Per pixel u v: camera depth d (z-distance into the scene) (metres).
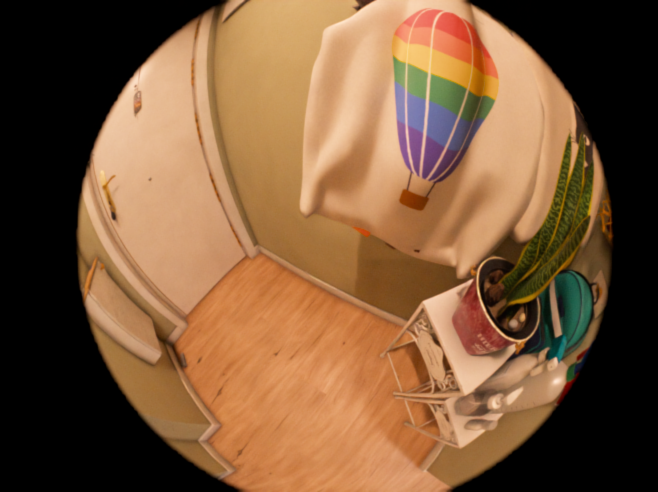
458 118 0.124
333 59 0.135
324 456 0.326
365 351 0.780
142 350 0.248
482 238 0.224
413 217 0.230
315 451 0.348
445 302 0.326
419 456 0.266
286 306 0.983
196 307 0.908
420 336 0.353
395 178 0.194
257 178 0.753
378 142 0.206
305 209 0.308
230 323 0.864
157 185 0.495
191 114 0.493
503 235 0.198
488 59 0.065
